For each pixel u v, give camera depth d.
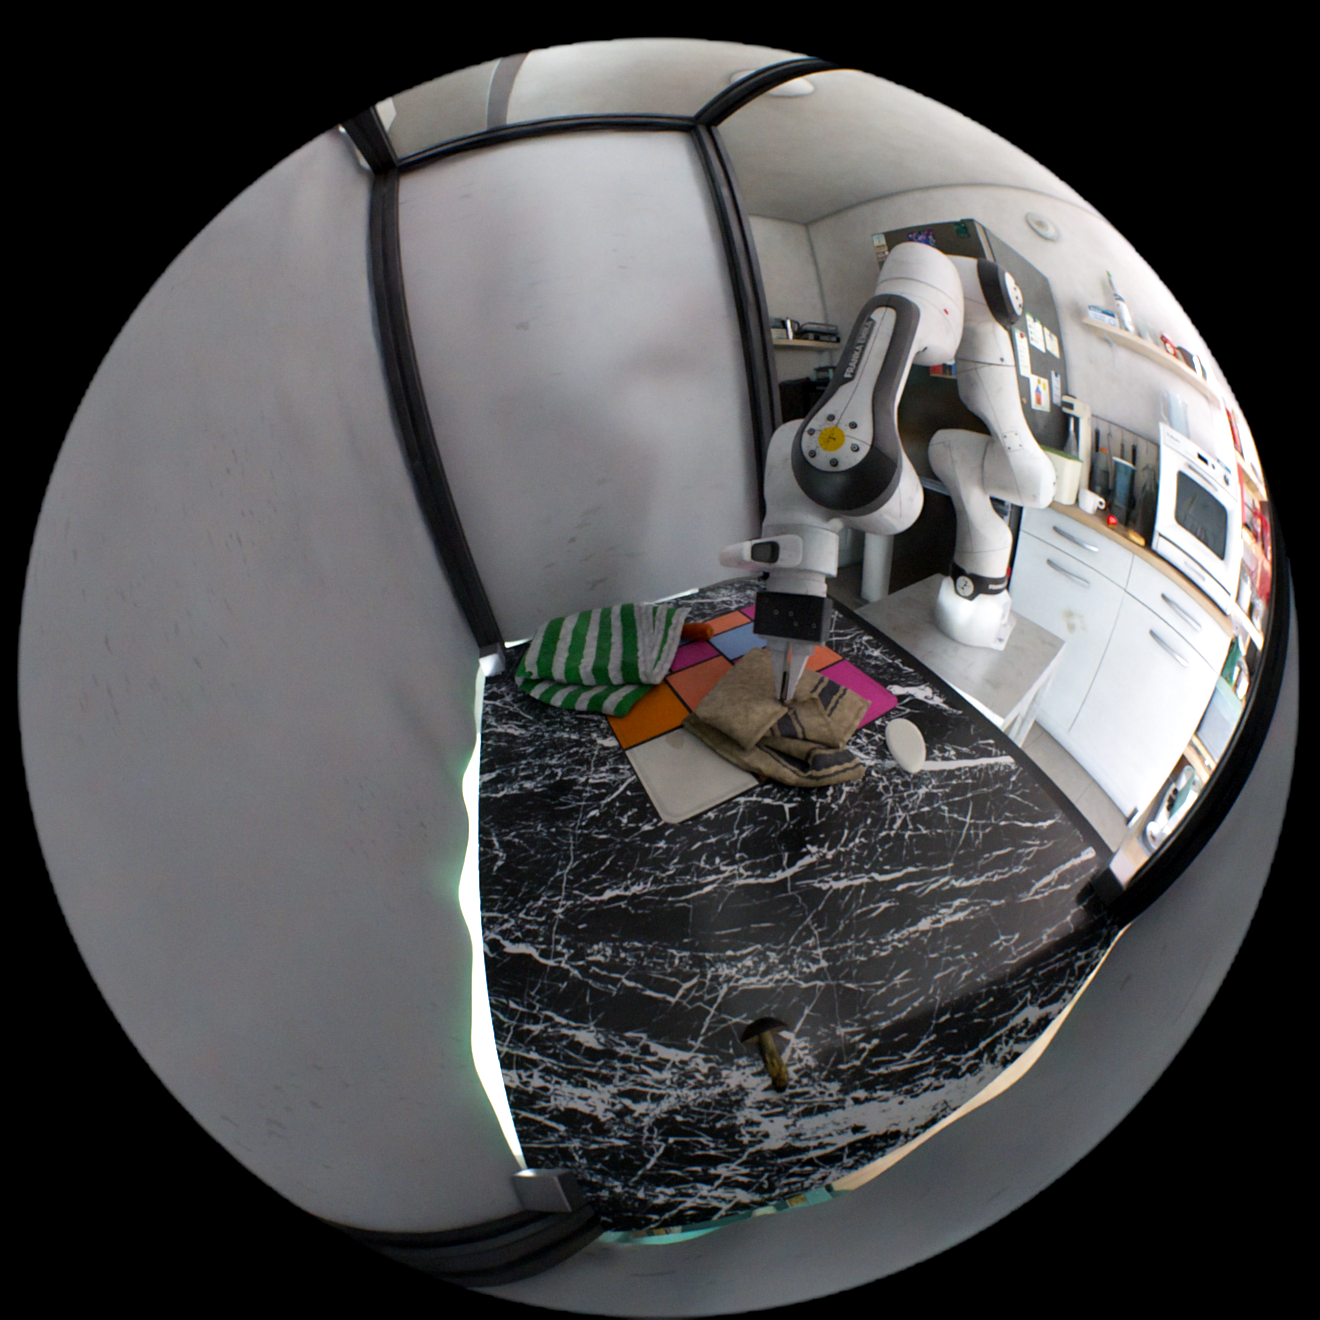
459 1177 0.081
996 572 0.560
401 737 0.334
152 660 0.077
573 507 0.656
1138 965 0.073
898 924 0.272
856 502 0.294
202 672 0.113
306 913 0.144
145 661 0.072
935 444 0.542
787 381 2.317
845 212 1.179
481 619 0.671
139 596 0.066
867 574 2.073
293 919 0.132
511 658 0.711
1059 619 1.031
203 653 0.115
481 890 0.361
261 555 0.177
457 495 0.584
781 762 0.429
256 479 0.162
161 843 0.063
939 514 1.385
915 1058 0.173
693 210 0.376
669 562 0.761
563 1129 0.171
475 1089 0.185
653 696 0.563
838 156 0.531
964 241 0.484
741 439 0.661
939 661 0.630
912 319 0.227
